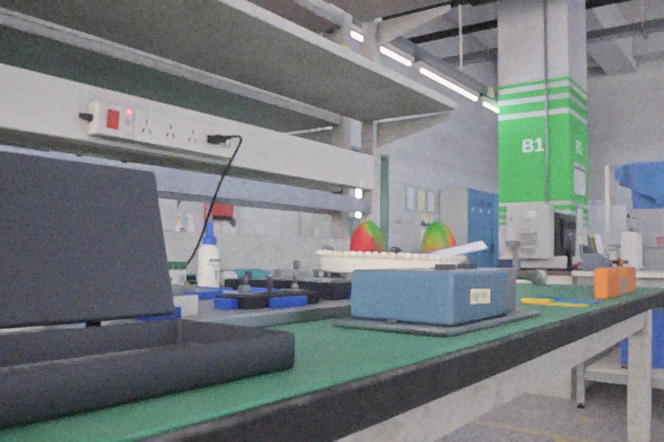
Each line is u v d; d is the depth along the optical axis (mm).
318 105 1485
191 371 278
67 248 351
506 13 6341
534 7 6167
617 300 885
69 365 231
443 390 396
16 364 309
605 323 773
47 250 341
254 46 1062
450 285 492
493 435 2852
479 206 9005
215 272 936
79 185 369
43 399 221
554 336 593
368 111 1541
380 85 1300
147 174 414
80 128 953
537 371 669
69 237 354
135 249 389
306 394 286
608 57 9155
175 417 234
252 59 1134
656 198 4608
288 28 991
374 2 1549
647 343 1220
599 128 10131
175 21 947
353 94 1378
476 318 528
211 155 1153
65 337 332
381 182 7869
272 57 1121
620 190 9900
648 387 1217
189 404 254
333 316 605
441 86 9107
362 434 387
